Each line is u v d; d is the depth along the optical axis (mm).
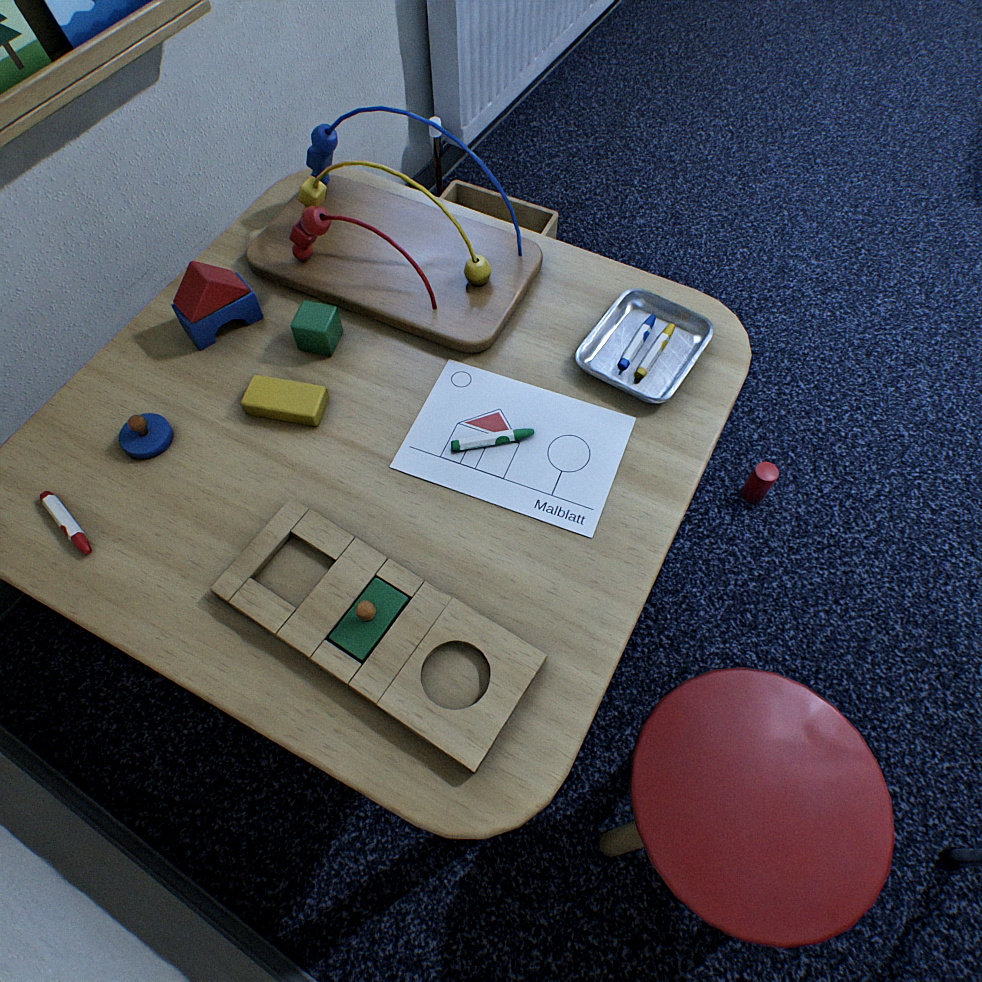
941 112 1827
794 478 1290
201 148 1085
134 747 1062
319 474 710
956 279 1535
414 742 584
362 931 946
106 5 826
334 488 702
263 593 631
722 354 786
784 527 1241
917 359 1426
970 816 1014
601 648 623
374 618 618
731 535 1234
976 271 1547
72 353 1057
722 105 1842
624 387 741
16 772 956
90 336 1070
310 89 1220
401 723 587
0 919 541
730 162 1729
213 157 1112
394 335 800
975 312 1488
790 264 1558
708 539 1230
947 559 1211
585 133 1786
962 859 946
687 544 1225
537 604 643
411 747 582
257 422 742
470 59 1421
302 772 1044
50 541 674
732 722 801
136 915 750
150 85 967
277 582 647
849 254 1573
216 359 783
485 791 566
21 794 878
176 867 981
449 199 1497
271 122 1180
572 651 621
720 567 1204
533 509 689
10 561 664
